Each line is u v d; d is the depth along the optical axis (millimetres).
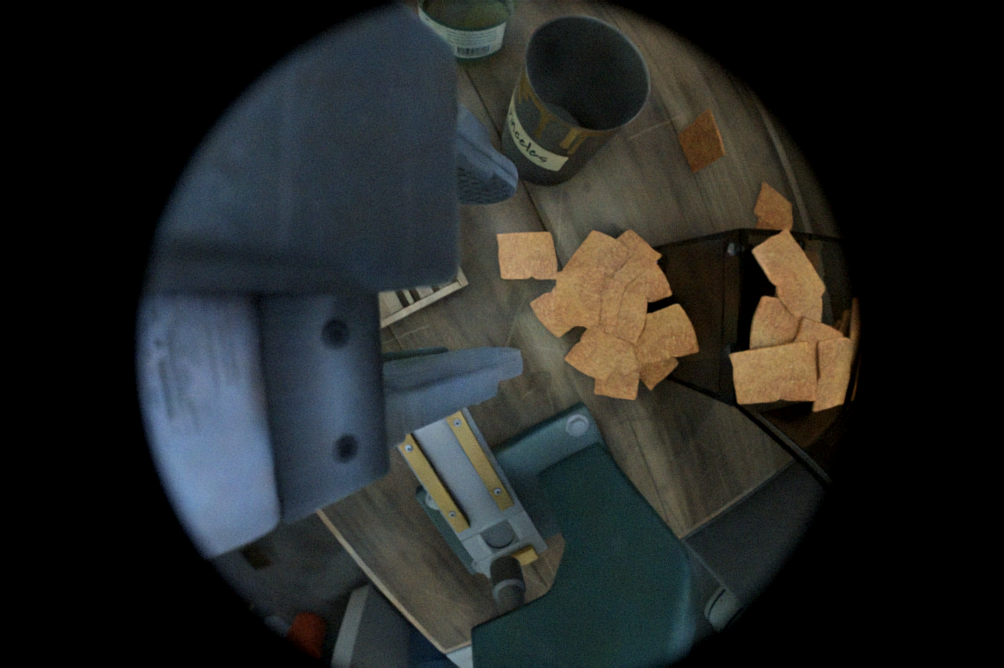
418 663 1030
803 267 165
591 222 266
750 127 268
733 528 316
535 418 290
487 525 252
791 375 167
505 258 259
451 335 268
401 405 69
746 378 179
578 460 267
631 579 152
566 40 169
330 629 1326
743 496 340
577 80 208
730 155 271
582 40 168
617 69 177
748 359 175
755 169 276
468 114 91
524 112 176
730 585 262
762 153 274
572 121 248
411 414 73
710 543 316
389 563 298
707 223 279
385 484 283
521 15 229
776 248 169
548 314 271
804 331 164
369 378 52
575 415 275
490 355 106
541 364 282
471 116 92
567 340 281
